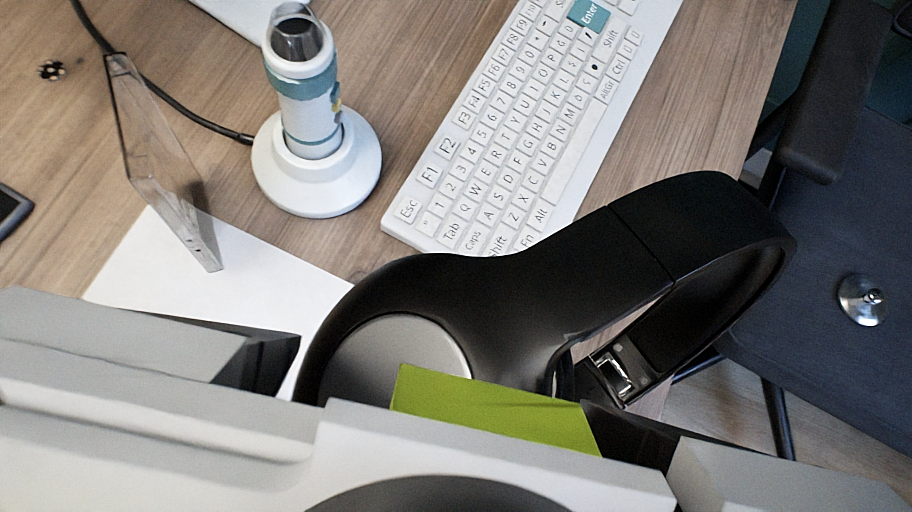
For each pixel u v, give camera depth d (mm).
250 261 487
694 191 185
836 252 816
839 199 844
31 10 529
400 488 72
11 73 509
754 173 1457
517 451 77
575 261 170
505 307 166
